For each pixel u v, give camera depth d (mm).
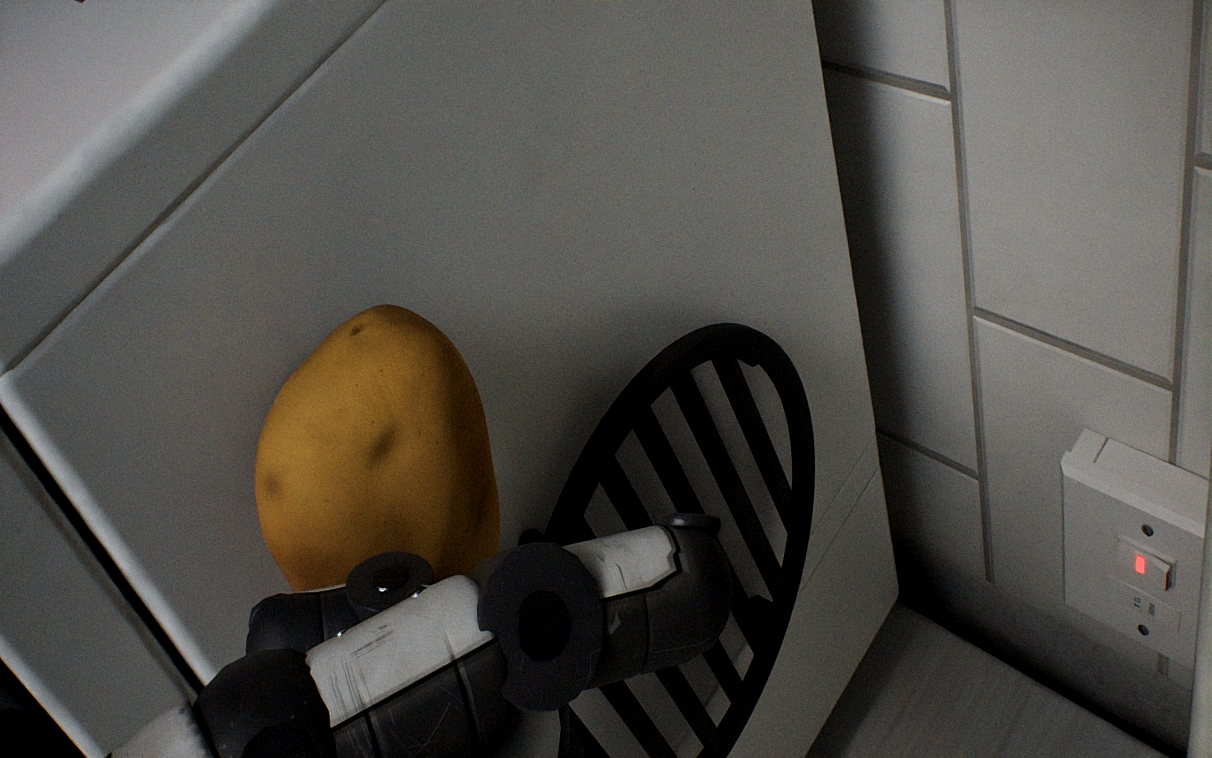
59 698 301
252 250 308
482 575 215
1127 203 481
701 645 225
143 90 281
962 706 671
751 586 544
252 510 328
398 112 331
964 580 724
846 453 582
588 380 422
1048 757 640
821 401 550
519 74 361
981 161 522
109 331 284
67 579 294
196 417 308
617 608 216
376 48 321
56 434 281
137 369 292
